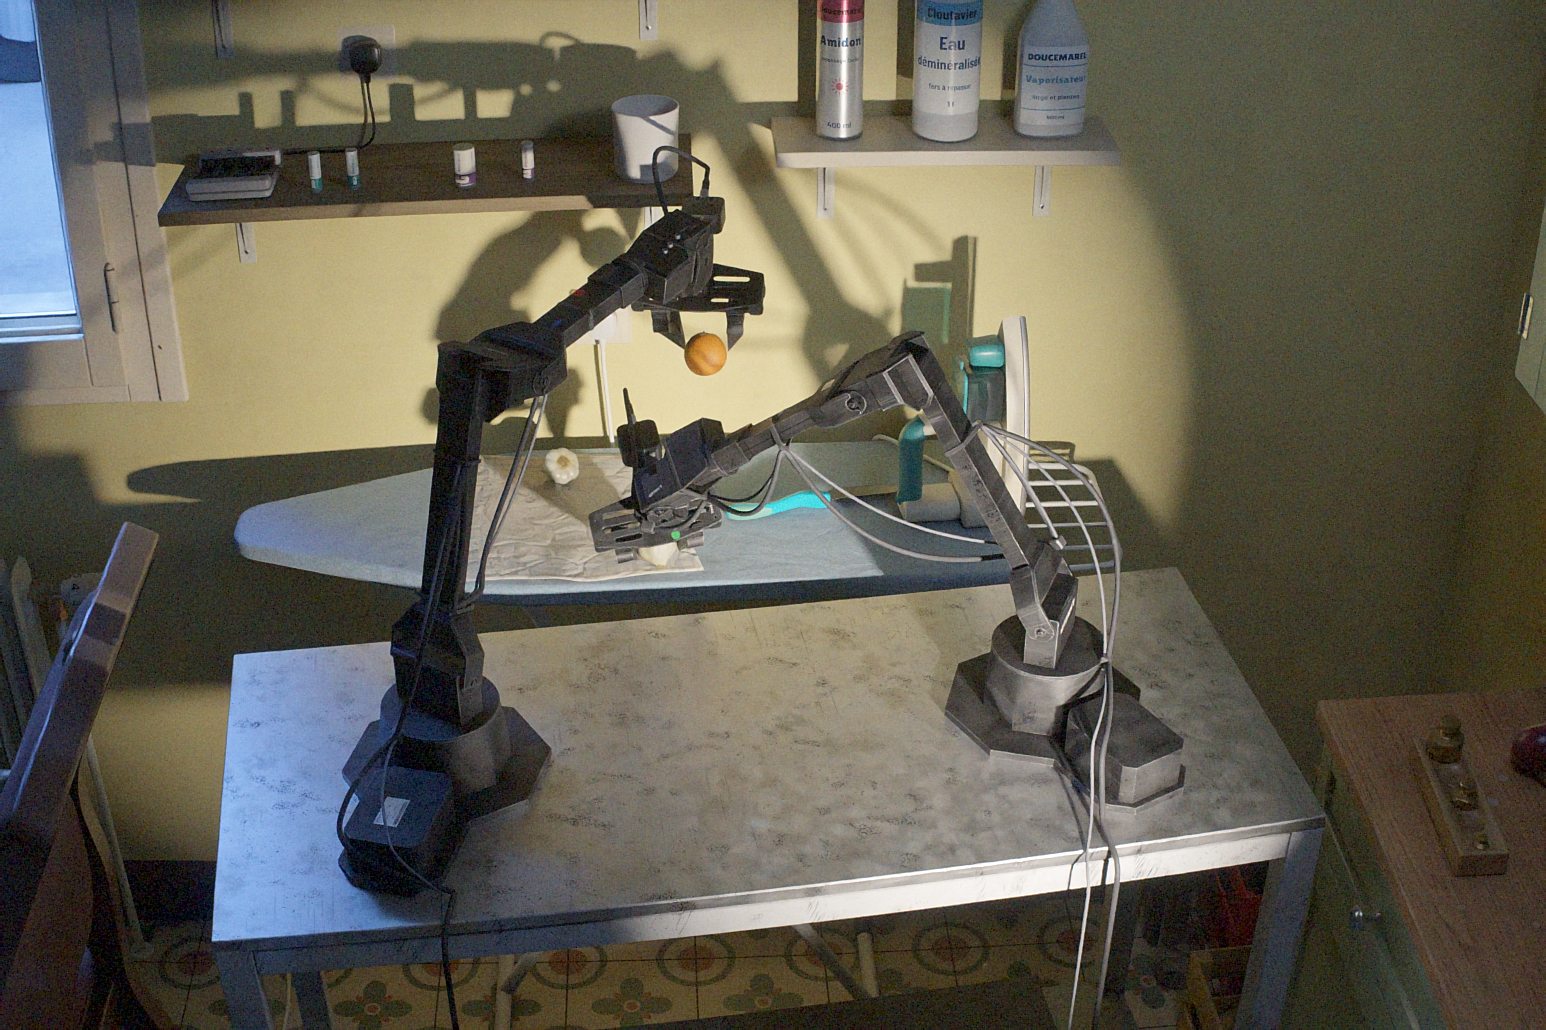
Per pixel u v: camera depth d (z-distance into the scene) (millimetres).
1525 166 2525
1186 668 2180
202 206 2272
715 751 2058
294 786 2001
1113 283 2592
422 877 1848
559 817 1966
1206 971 2793
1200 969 2769
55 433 2622
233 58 2367
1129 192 2525
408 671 1970
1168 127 2480
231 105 2399
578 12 2366
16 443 2627
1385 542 2828
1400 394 2700
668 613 2825
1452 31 2422
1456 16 2412
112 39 2326
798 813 1972
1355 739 2080
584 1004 2952
